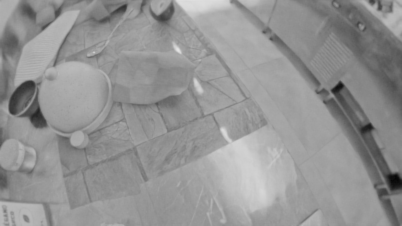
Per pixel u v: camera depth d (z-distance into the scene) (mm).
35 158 271
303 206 247
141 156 287
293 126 1245
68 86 249
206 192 263
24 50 377
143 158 285
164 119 318
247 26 1768
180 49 397
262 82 1423
